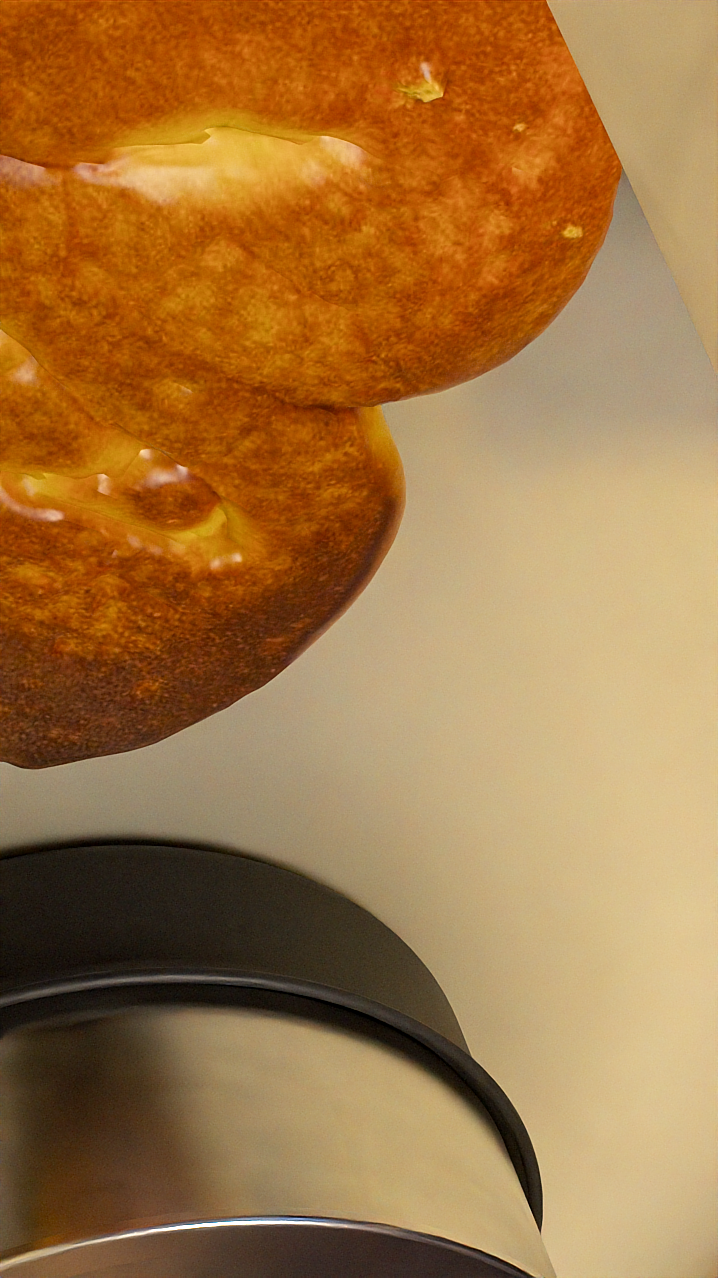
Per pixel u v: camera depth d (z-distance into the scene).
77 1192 0.338
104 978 0.368
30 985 0.366
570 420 0.378
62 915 0.385
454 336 0.307
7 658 0.330
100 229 0.282
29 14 0.259
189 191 0.282
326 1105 0.363
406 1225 0.342
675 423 0.383
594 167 0.295
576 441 0.381
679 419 0.383
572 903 0.441
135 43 0.265
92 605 0.327
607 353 0.373
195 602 0.331
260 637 0.340
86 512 0.316
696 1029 0.471
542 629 0.402
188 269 0.289
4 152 0.273
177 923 0.387
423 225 0.292
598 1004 0.459
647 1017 0.465
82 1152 0.344
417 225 0.291
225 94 0.272
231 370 0.302
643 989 0.460
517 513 0.387
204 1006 0.372
